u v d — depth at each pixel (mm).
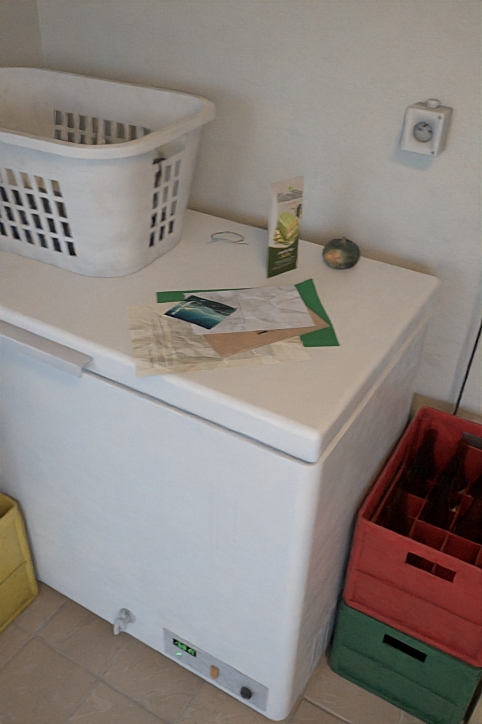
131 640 1617
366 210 1459
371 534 1259
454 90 1250
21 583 1620
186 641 1448
